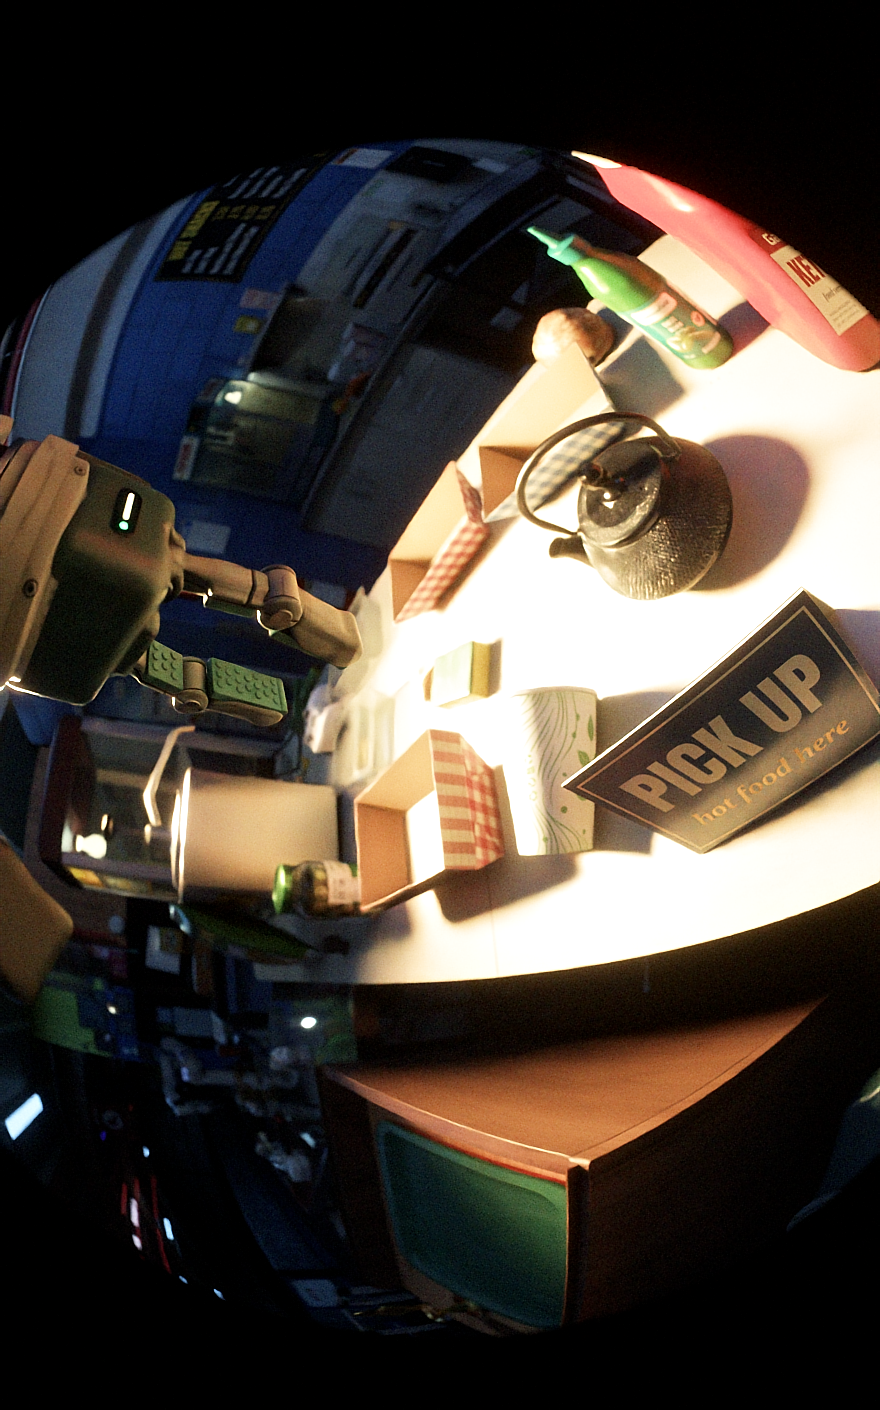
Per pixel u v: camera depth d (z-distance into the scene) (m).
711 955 1.190
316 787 0.869
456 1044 0.880
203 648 2.322
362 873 0.554
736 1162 0.247
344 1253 3.108
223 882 0.719
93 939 1.300
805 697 0.179
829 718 0.184
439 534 0.657
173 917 0.883
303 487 2.554
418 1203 0.433
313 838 0.819
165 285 1.379
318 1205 1.046
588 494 0.310
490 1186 0.339
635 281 0.209
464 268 0.974
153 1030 6.132
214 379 2.043
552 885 0.397
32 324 0.856
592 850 0.366
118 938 2.780
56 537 0.077
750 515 0.266
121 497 0.095
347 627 0.166
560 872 0.392
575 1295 0.140
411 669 0.697
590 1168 0.205
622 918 0.328
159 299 1.463
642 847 0.325
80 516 0.083
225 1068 2.364
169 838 0.771
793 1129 0.295
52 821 0.945
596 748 0.379
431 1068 0.590
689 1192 0.217
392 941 0.636
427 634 0.669
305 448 2.315
